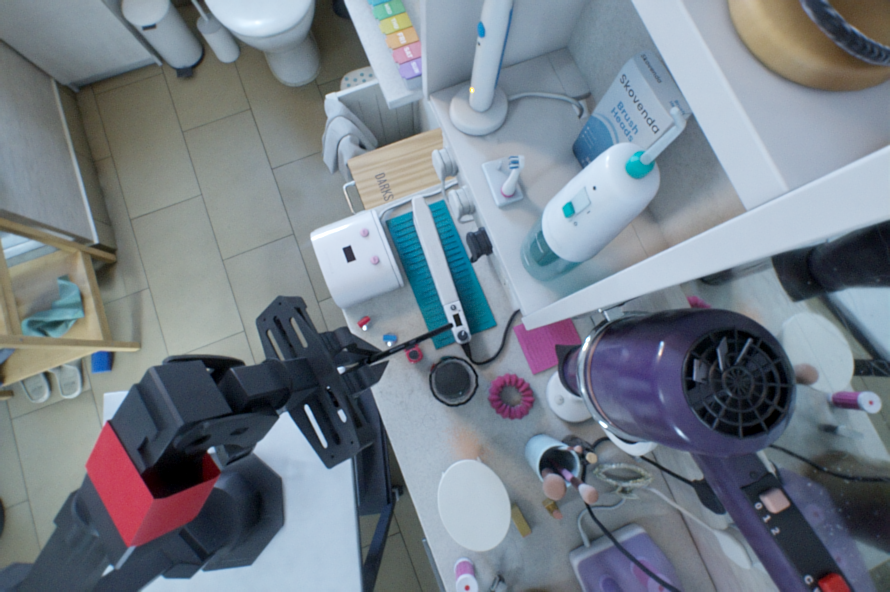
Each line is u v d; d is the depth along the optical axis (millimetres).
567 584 681
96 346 1311
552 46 497
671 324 227
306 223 1614
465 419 725
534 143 483
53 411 1471
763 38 119
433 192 793
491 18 340
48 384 1479
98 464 243
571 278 455
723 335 227
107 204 1612
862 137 121
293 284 1570
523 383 716
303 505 736
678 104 329
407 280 767
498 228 464
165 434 222
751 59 125
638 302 588
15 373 1328
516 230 464
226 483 684
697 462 258
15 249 1434
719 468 240
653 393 219
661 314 250
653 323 244
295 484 742
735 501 237
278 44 1354
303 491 741
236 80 1718
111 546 235
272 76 1724
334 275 691
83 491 251
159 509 224
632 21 392
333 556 722
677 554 692
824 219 107
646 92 336
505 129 486
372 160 1089
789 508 226
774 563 228
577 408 715
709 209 387
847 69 115
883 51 108
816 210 109
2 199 1178
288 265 1583
